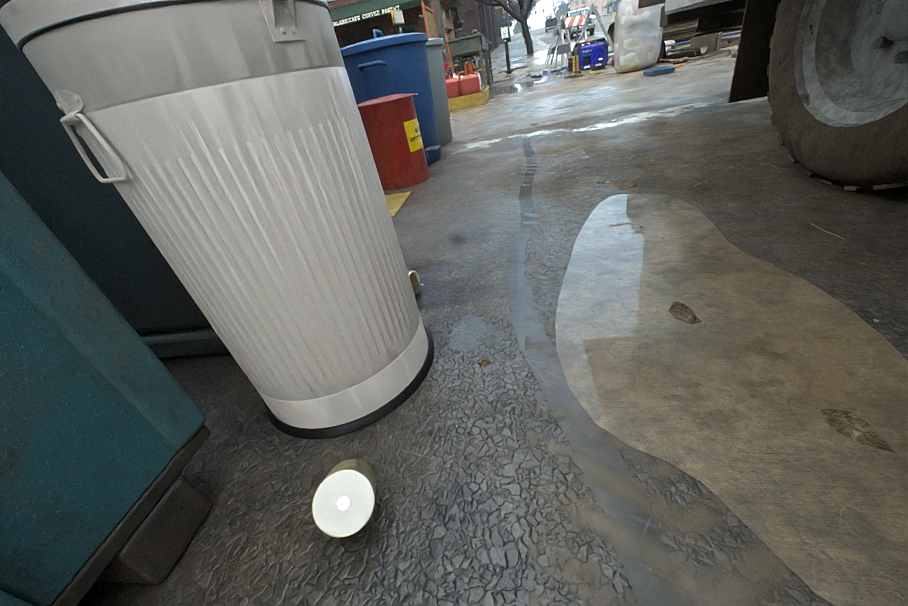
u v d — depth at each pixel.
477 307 0.838
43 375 0.358
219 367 0.825
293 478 0.545
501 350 0.700
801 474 0.423
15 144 0.628
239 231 0.418
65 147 0.622
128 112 0.350
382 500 0.491
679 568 0.371
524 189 1.502
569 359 0.645
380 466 0.535
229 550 0.472
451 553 0.422
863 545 0.360
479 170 1.911
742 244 0.857
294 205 0.429
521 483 0.476
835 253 0.763
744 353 0.586
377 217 0.538
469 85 4.837
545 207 1.290
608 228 1.055
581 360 0.638
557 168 1.676
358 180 0.492
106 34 0.317
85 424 0.387
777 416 0.487
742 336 0.617
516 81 7.899
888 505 0.383
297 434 0.608
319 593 0.412
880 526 0.370
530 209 1.298
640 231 1.003
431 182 1.883
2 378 0.330
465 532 0.438
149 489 0.444
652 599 0.355
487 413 0.580
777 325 0.623
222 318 0.491
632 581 0.369
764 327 0.625
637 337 0.660
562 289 0.835
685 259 0.846
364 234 0.512
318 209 0.448
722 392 0.533
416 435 0.570
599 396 0.567
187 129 0.361
